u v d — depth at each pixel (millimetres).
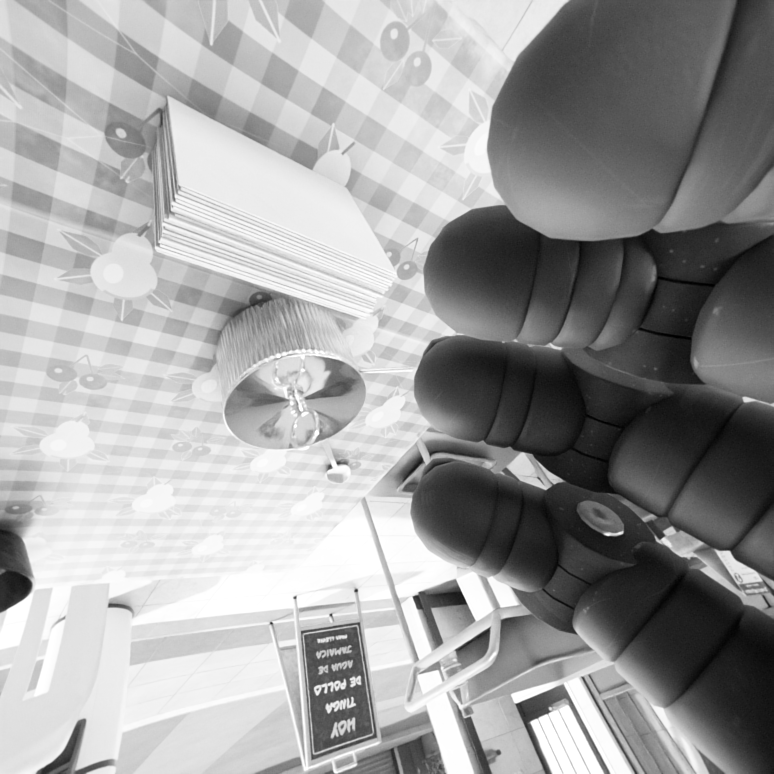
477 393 80
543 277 59
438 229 376
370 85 288
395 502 2400
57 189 280
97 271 321
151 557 610
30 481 447
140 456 466
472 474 93
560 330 64
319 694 2696
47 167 272
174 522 568
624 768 3826
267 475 555
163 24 244
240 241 225
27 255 302
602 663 2901
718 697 72
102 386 391
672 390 75
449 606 3754
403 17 270
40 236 296
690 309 58
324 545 2512
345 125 300
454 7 276
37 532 504
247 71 265
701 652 73
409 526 2666
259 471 544
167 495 525
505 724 3309
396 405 530
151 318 358
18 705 854
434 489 91
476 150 338
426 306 433
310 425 397
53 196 282
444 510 88
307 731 2569
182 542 606
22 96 251
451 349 84
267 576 2577
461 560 90
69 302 331
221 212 211
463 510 87
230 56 259
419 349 473
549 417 79
